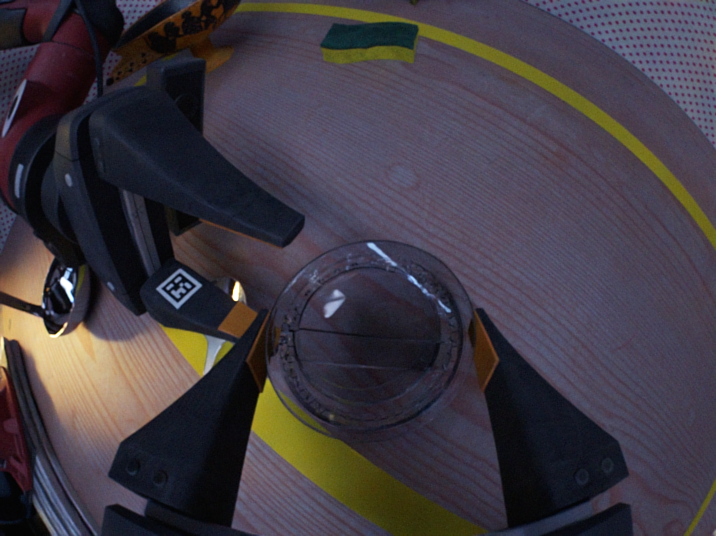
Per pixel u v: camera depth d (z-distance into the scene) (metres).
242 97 0.295
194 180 0.077
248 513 0.170
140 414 0.204
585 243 0.194
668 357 0.148
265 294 0.219
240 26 0.376
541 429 0.058
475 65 0.265
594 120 0.226
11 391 0.179
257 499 0.174
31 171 0.084
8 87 0.183
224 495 0.061
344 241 0.222
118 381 0.216
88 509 0.173
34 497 0.140
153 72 0.110
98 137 0.065
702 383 0.124
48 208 0.095
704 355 0.132
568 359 0.172
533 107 0.239
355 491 0.169
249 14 0.392
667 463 0.113
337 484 0.172
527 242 0.202
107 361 0.224
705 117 0.164
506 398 0.076
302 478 0.176
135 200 0.105
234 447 0.073
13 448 0.142
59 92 0.113
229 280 0.218
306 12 0.354
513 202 0.212
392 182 0.231
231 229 0.081
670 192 0.188
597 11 0.220
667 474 0.108
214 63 0.330
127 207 0.102
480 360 0.098
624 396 0.152
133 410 0.206
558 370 0.172
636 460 0.129
